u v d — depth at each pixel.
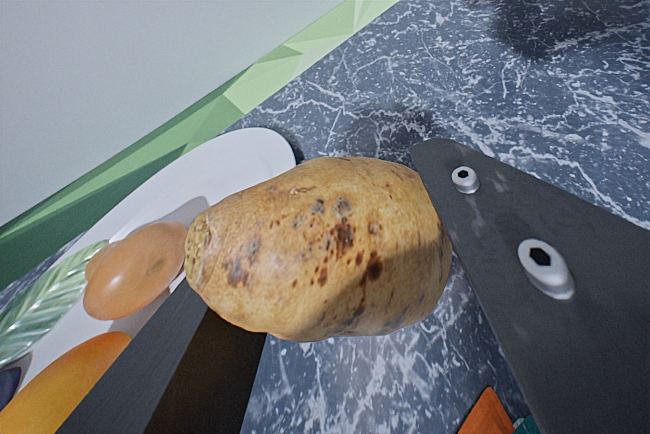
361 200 0.070
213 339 0.062
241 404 0.064
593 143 0.263
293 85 0.439
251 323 0.056
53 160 0.409
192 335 0.058
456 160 0.071
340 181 0.073
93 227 0.336
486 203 0.055
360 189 0.073
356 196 0.070
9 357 0.283
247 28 0.475
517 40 0.369
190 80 0.461
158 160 0.416
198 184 0.349
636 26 0.336
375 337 0.218
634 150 0.252
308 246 0.058
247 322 0.056
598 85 0.298
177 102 0.468
